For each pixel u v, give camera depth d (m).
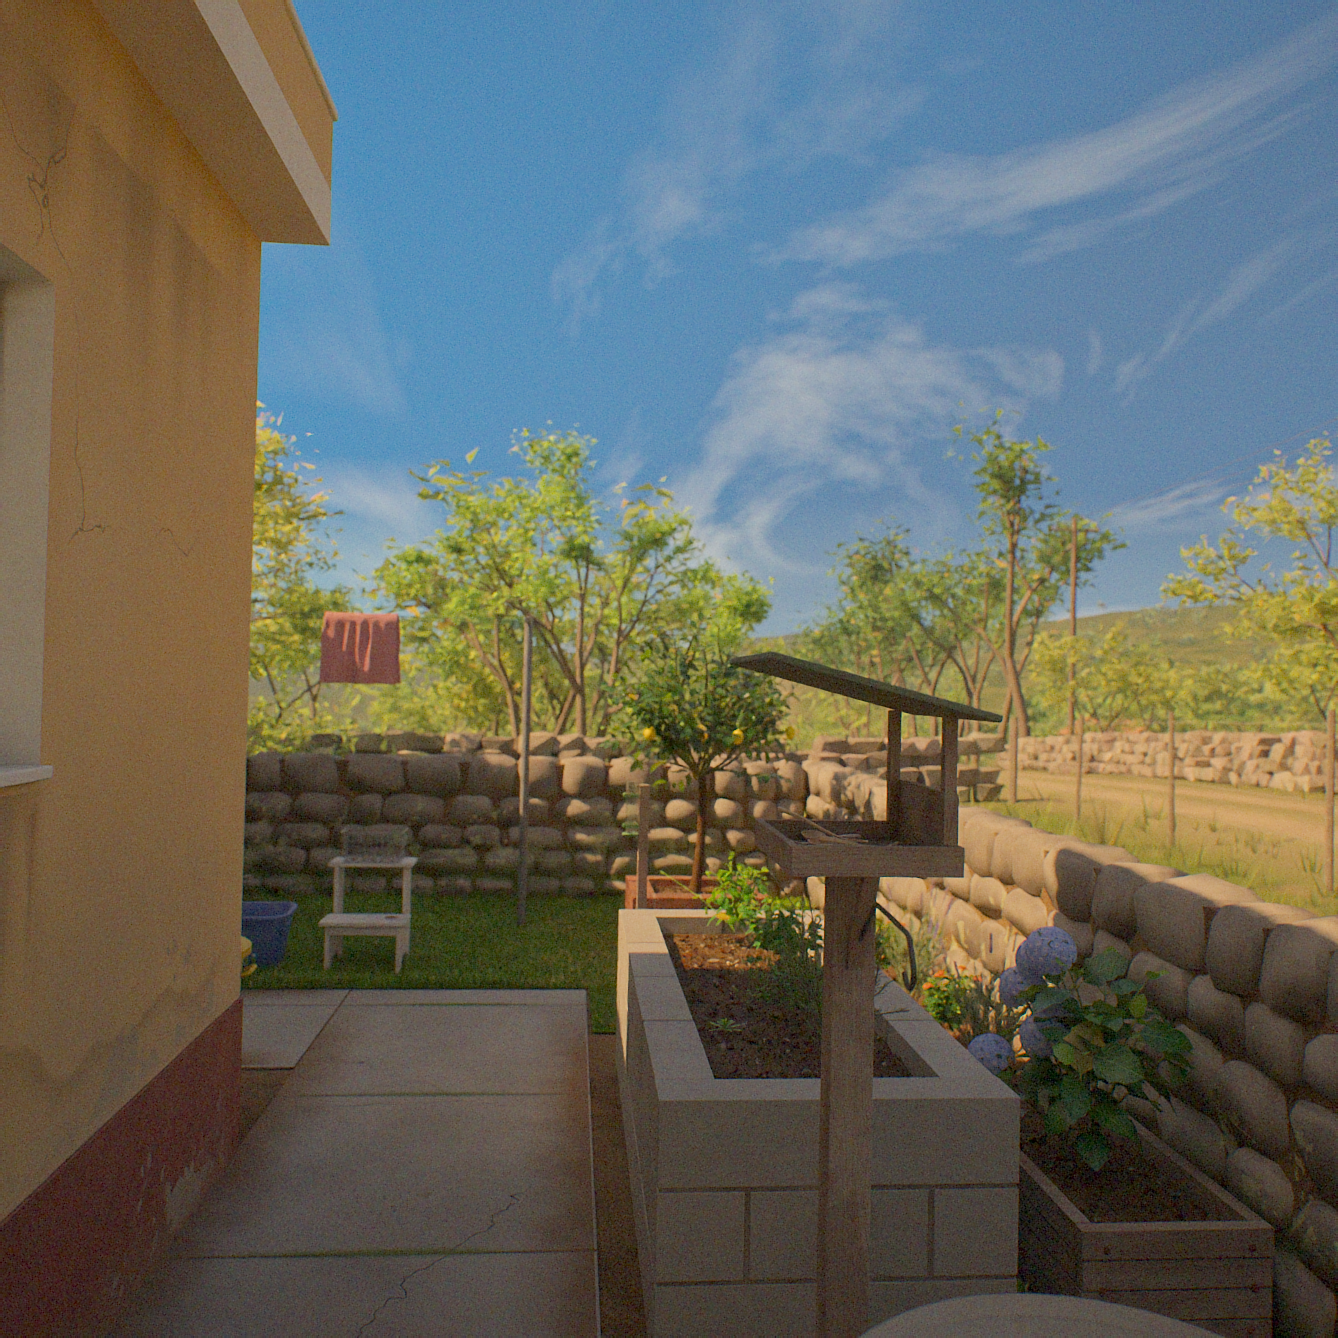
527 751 6.615
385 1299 2.620
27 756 2.105
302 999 5.045
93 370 2.299
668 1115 2.346
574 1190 3.202
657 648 6.391
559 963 5.725
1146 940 3.179
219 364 3.101
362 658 6.335
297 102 3.060
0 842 1.969
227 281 3.153
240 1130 3.605
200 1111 3.055
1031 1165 2.806
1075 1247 2.499
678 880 6.624
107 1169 2.438
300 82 3.087
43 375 2.118
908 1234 2.384
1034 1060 2.994
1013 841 4.140
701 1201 2.348
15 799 2.019
